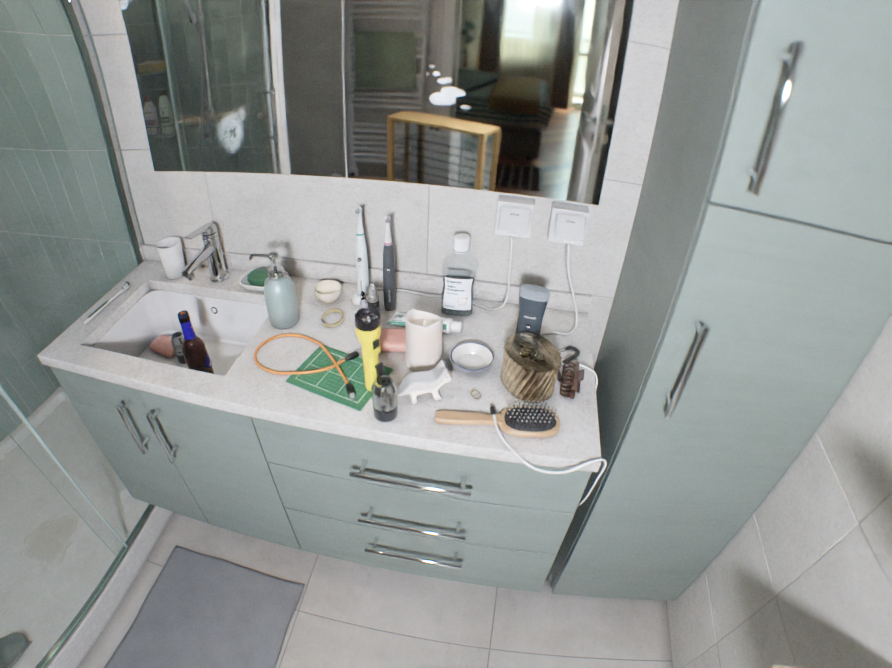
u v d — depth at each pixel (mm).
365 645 1274
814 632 722
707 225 650
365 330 852
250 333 1274
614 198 1052
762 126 553
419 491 997
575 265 1165
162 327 1293
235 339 1292
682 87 765
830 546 735
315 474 1020
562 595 1448
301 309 1163
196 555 1427
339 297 1214
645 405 865
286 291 1048
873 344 720
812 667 708
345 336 1092
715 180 612
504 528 1042
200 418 973
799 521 847
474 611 1394
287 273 1250
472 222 1137
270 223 1208
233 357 1247
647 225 951
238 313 1246
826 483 789
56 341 990
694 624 1186
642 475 983
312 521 1156
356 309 1177
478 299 1244
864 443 705
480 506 1000
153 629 1201
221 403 908
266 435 964
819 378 774
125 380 928
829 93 509
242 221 1214
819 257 643
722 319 736
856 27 461
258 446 994
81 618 1114
